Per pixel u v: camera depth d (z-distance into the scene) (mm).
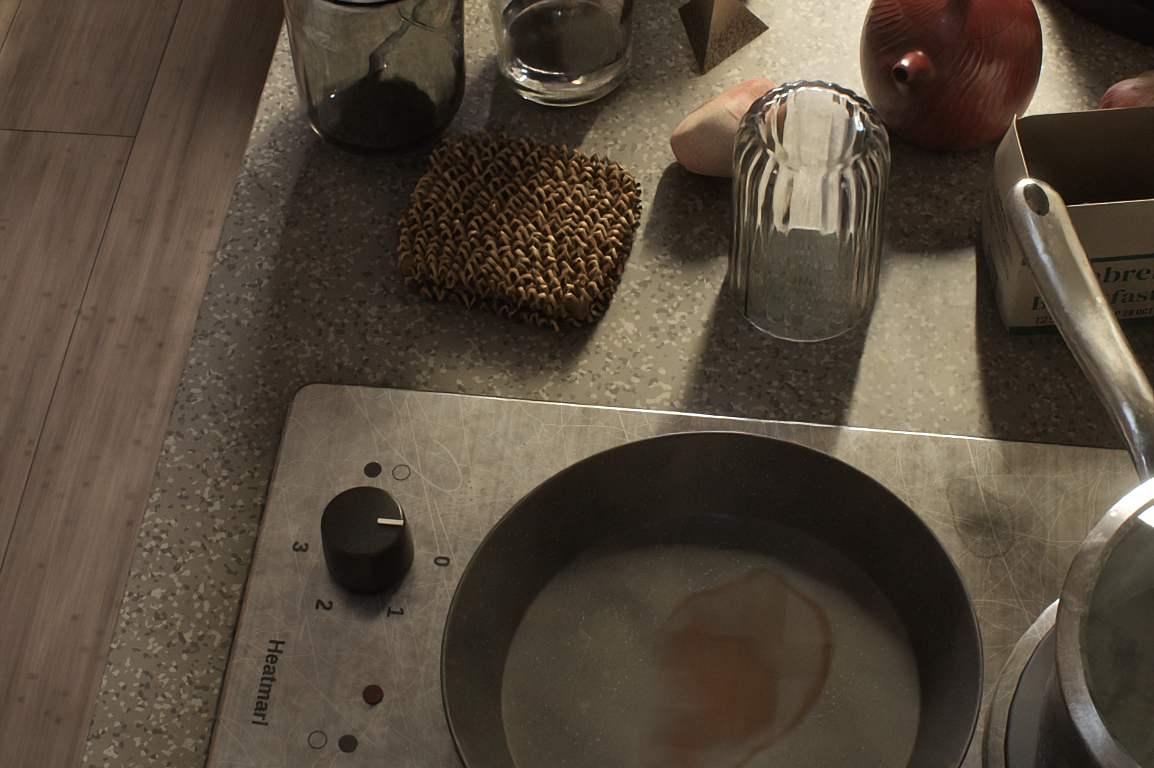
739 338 943
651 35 1051
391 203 993
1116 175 957
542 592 850
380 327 952
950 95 954
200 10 2356
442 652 803
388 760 823
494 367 938
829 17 1055
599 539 862
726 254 970
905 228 976
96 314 2113
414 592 867
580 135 1014
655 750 809
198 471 910
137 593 876
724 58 1040
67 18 2359
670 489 864
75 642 1897
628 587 850
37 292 2132
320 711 836
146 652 860
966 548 871
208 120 2259
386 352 944
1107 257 899
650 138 1012
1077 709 726
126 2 2369
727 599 846
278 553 879
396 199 994
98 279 2139
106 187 2210
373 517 857
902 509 835
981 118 964
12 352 2089
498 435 910
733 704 818
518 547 842
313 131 1021
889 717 813
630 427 910
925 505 883
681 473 863
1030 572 863
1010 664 834
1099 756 715
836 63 1037
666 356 938
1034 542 871
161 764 830
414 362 940
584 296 932
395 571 861
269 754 825
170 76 2299
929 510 882
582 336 946
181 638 863
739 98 960
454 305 958
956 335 941
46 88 2296
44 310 2118
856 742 808
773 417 918
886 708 816
